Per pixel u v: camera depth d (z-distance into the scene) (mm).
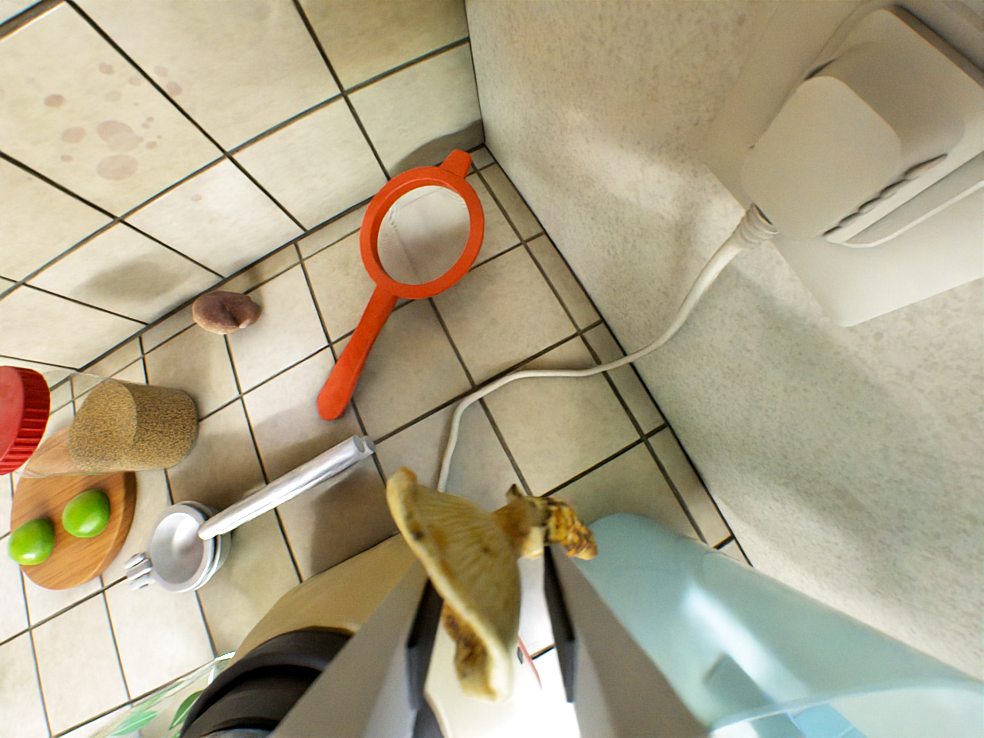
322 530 269
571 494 267
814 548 166
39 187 182
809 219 68
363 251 277
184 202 244
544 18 158
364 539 266
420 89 267
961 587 96
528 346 298
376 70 237
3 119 148
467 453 279
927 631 116
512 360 296
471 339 302
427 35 232
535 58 186
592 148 185
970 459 81
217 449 290
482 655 66
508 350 298
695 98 110
